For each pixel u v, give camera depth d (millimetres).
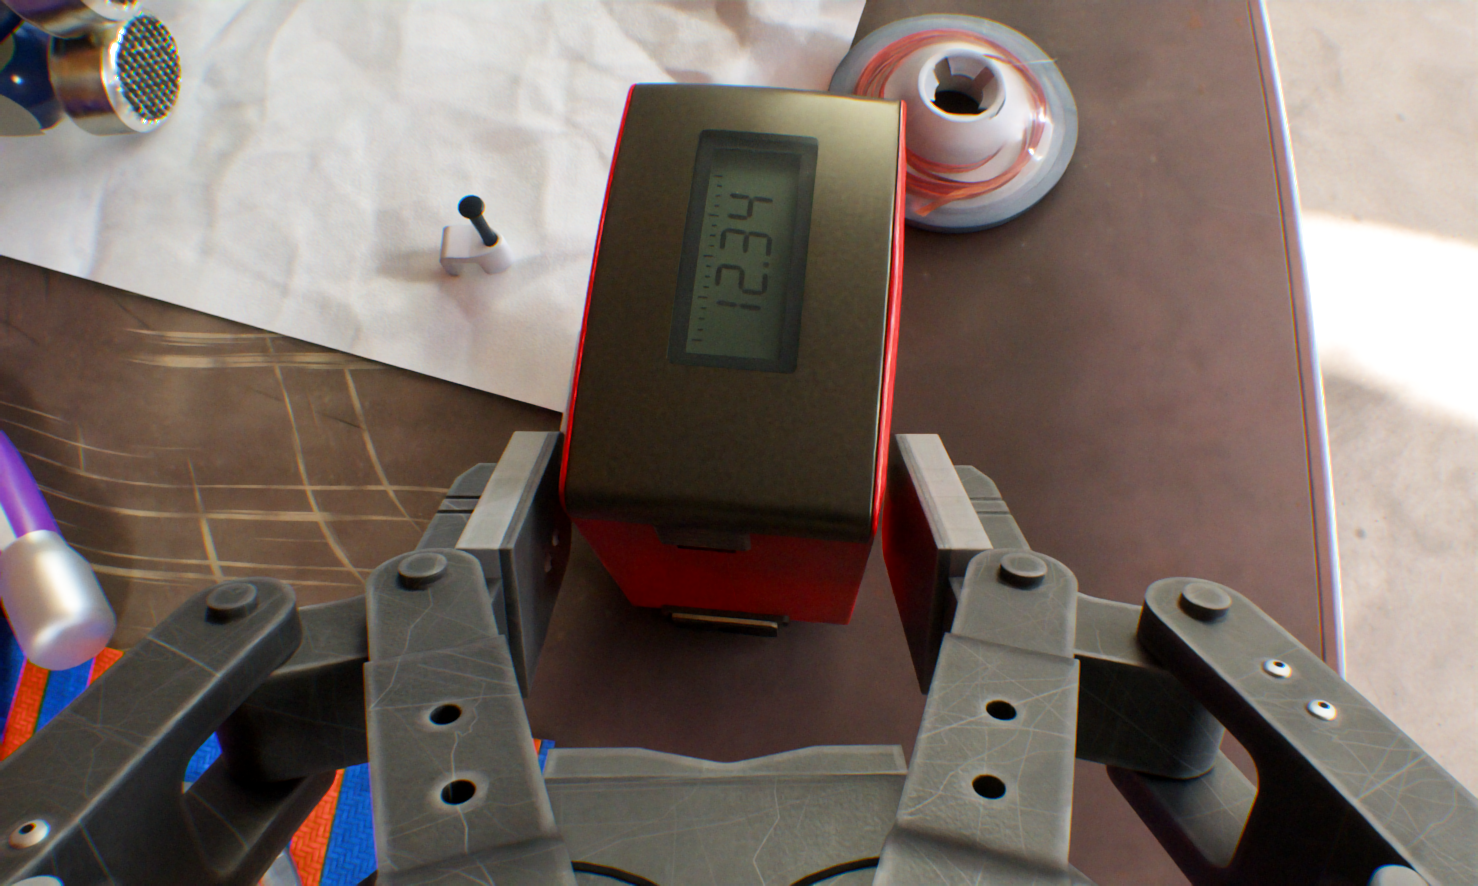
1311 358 197
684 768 81
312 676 97
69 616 167
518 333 200
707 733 178
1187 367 197
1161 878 169
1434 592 1099
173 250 208
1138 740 104
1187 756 103
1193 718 101
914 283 202
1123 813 173
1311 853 80
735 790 78
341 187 211
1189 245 204
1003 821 68
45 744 76
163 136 217
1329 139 1278
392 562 106
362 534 190
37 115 205
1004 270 203
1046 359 198
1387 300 1208
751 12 222
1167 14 222
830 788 78
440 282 204
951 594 113
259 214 210
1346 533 1123
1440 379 1175
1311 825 80
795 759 82
